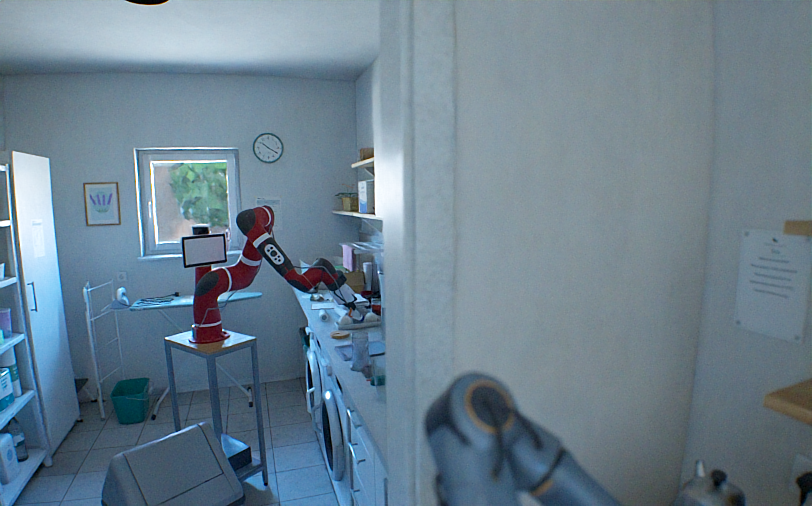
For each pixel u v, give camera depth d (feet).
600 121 2.777
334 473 7.026
